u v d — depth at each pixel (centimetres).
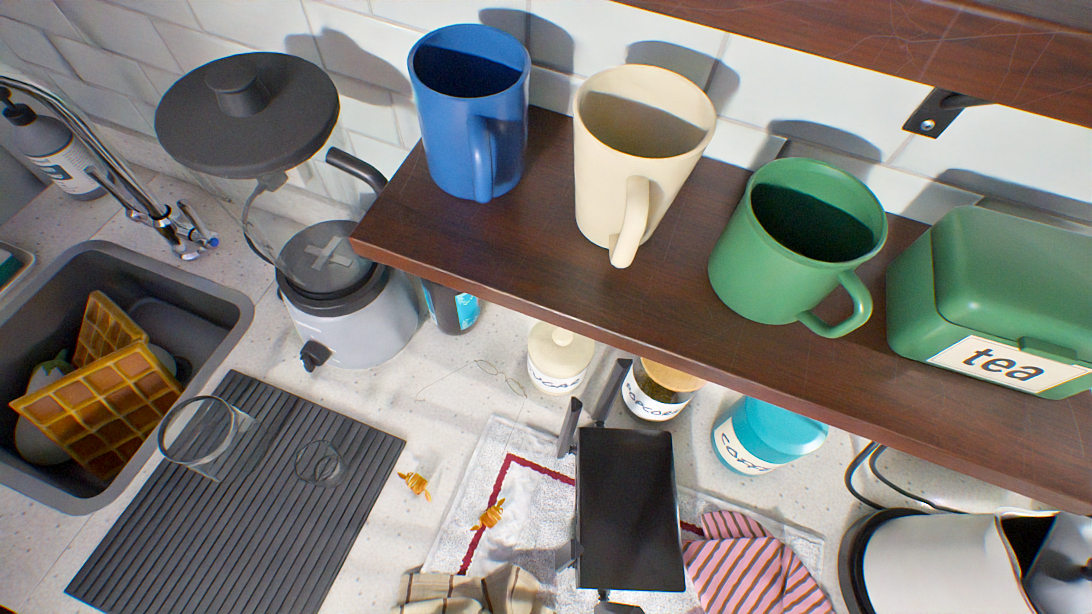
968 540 47.5
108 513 60.5
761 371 34.9
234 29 53.4
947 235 32.9
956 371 35.1
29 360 76.4
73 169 77.5
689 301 37.4
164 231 72.6
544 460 65.6
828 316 37.3
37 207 81.5
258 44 53.9
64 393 69.0
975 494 66.5
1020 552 54.0
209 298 77.4
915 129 36.1
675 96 34.1
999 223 32.5
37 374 75.7
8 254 73.1
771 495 65.2
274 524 60.4
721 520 62.5
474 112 33.3
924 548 51.7
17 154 109.2
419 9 43.4
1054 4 12.5
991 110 33.8
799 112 38.7
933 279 33.0
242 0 49.7
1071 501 32.2
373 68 50.8
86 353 79.8
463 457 65.7
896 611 53.6
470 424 67.8
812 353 35.8
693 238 40.3
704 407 70.5
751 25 14.5
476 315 72.3
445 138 35.6
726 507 63.8
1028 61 12.9
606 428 64.4
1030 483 32.2
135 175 65.8
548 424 68.3
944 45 13.2
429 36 35.6
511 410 69.0
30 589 56.5
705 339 35.9
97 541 59.1
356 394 69.1
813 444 55.5
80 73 71.6
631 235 30.4
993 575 44.2
